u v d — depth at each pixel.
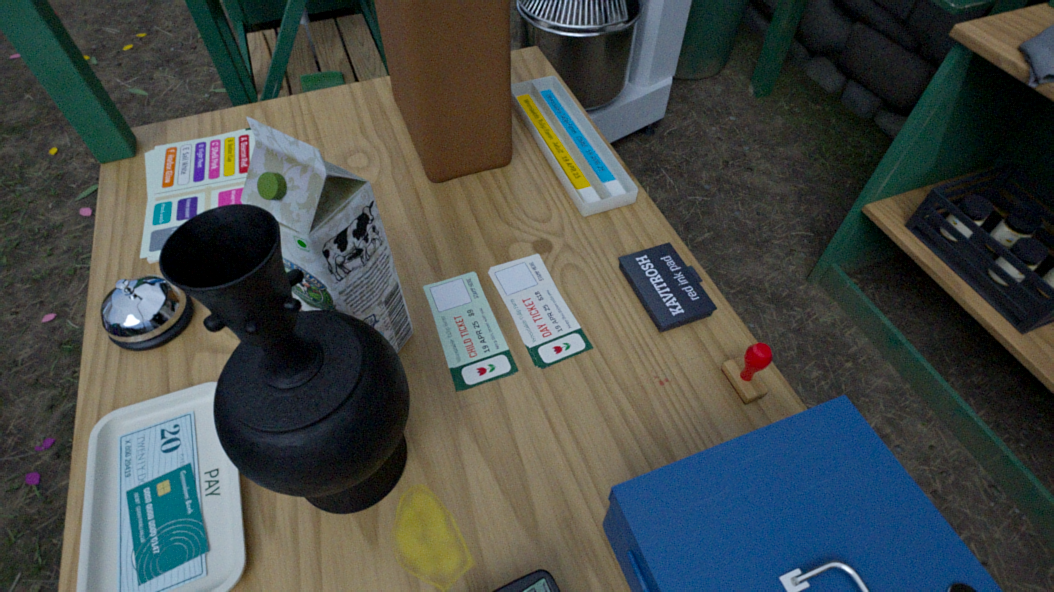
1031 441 1.481
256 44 2.230
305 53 2.191
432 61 0.613
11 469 1.432
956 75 1.236
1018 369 1.608
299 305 0.324
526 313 0.618
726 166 2.130
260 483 0.387
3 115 2.317
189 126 0.818
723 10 2.222
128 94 2.402
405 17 0.569
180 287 0.276
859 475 0.424
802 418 0.451
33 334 1.676
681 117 2.316
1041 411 1.532
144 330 0.573
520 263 0.661
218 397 0.385
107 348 0.592
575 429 0.539
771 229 1.933
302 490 0.388
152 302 0.577
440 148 0.702
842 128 2.274
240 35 2.313
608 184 0.733
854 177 2.098
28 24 0.625
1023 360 1.246
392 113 0.837
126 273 0.653
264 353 0.386
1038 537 1.338
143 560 0.464
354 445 0.381
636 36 1.955
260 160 0.408
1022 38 1.121
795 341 1.666
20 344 1.655
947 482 1.416
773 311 1.731
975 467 1.439
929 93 1.264
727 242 1.902
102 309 0.576
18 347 1.649
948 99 1.294
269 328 0.324
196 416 0.543
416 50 0.596
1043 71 1.017
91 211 1.985
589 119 0.829
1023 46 1.077
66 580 0.460
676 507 0.409
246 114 0.835
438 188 0.740
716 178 2.094
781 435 0.443
